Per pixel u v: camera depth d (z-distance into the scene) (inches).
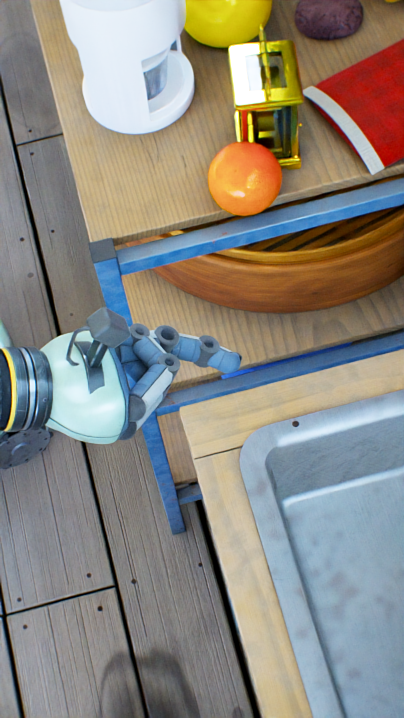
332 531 49.66
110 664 73.06
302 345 60.52
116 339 29.89
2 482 79.63
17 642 74.22
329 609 48.04
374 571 48.66
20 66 98.15
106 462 79.75
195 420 47.57
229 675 72.08
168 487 69.45
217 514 45.51
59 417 30.76
